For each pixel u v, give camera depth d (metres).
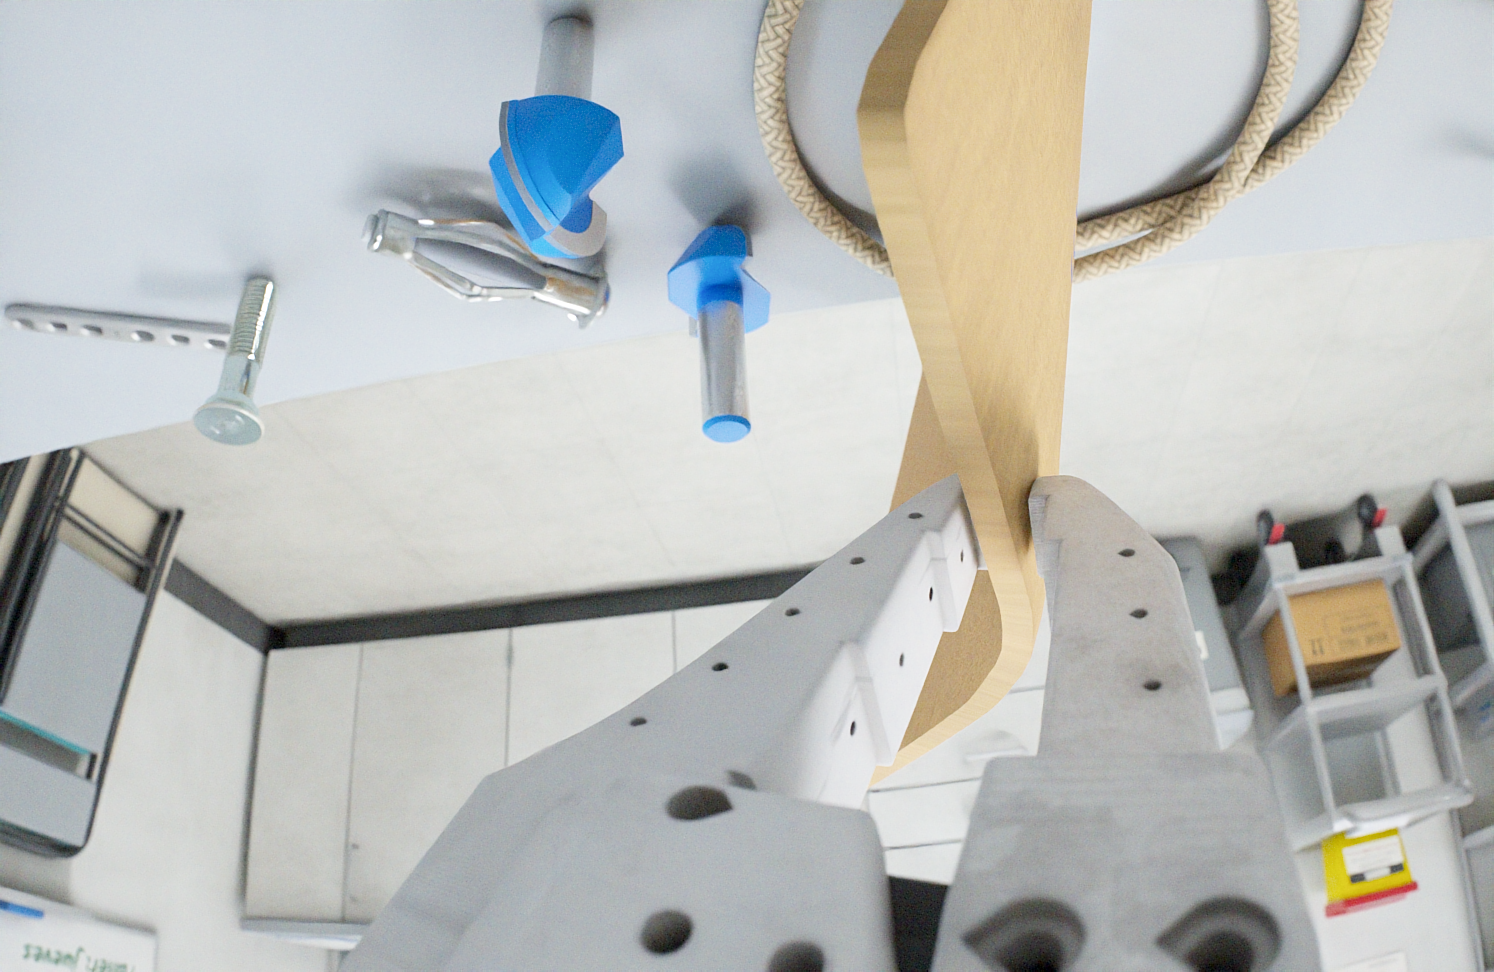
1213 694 2.457
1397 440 2.289
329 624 2.897
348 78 0.230
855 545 0.110
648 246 0.294
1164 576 0.092
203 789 2.451
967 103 0.087
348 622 2.889
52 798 1.794
